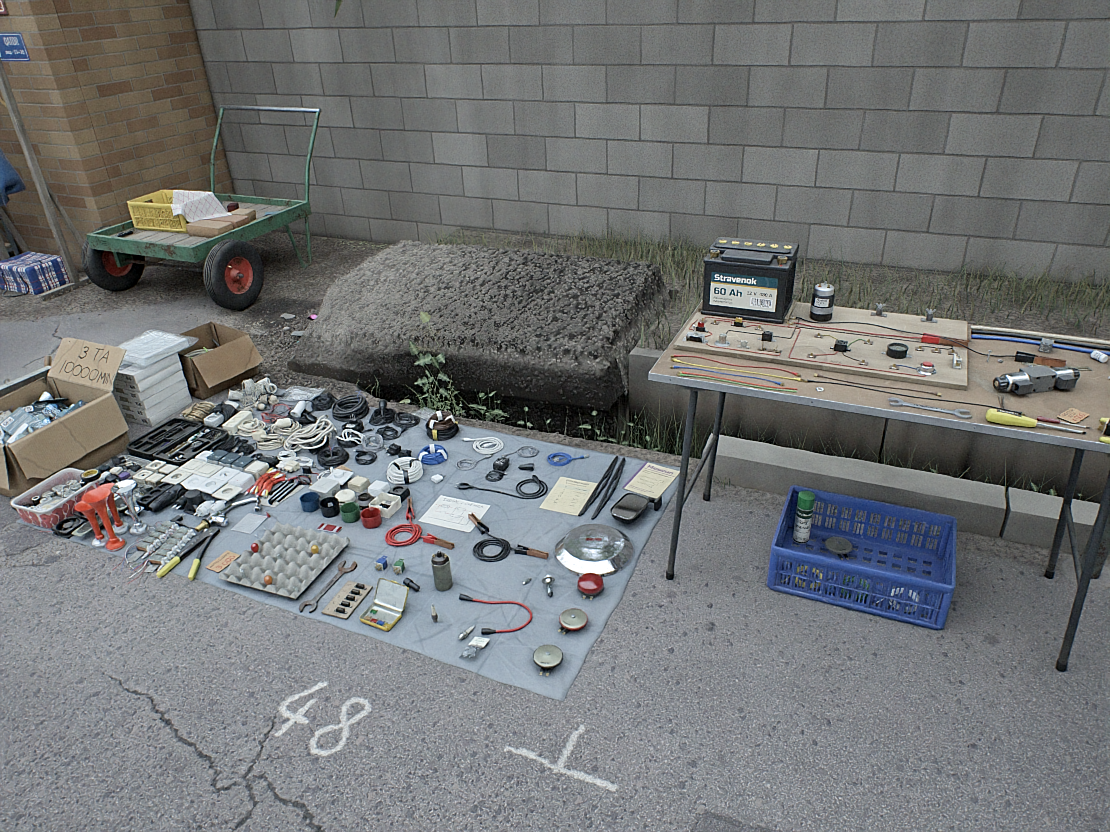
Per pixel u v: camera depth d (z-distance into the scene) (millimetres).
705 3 4112
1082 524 2488
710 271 2316
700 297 4026
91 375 3282
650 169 4643
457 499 2925
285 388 3776
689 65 4287
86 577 2629
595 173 4790
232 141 5790
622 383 3611
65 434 3053
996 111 3827
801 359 2098
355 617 2416
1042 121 3772
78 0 4692
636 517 2733
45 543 2800
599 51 4442
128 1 4977
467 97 4890
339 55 5107
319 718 2097
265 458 3151
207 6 5331
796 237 4491
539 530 2748
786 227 4487
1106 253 3923
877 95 3997
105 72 4920
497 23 4598
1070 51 3606
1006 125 3838
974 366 2061
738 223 4586
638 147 4610
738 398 3457
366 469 3126
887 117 4025
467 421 3430
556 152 4827
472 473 3071
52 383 3366
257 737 2053
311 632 2371
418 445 3266
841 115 4105
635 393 3658
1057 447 3010
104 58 4898
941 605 2228
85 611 2488
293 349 4139
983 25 3689
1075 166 3804
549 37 4516
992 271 4081
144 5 5080
